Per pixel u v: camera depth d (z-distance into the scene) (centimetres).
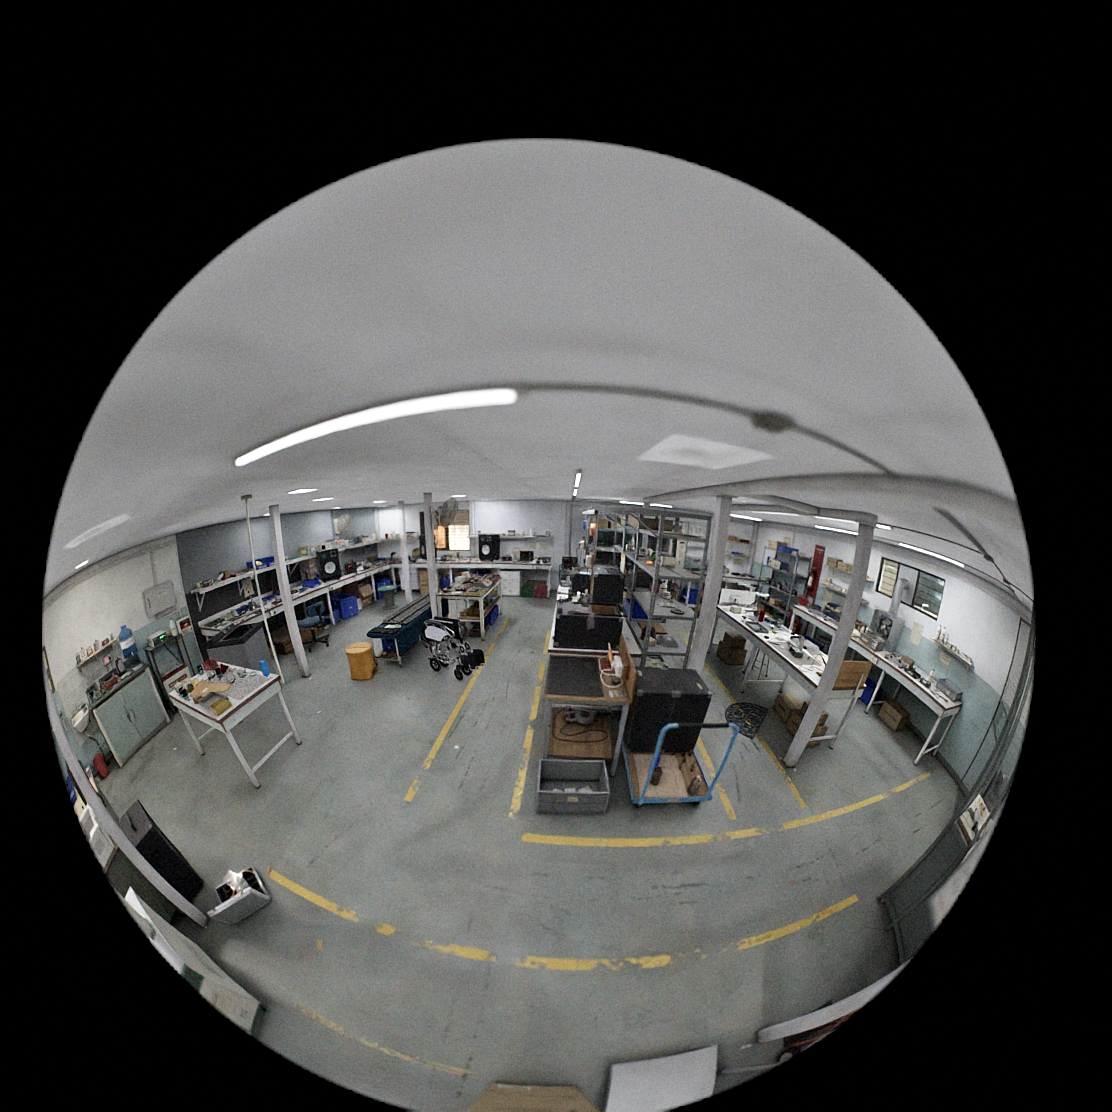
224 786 171.4
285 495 219.4
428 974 92.7
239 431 53.3
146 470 37.6
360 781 216.8
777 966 72.5
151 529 131.7
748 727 284.5
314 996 55.9
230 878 101.4
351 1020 50.9
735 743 264.7
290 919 97.3
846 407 35.2
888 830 121.0
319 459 118.0
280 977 56.4
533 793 221.6
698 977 84.9
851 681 201.0
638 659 274.6
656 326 33.2
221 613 346.9
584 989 89.9
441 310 30.2
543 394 70.0
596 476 243.2
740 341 30.5
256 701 193.3
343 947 94.2
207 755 195.2
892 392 19.3
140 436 20.2
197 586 290.1
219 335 13.9
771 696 337.8
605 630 273.0
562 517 736.4
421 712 312.2
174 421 27.1
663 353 41.8
